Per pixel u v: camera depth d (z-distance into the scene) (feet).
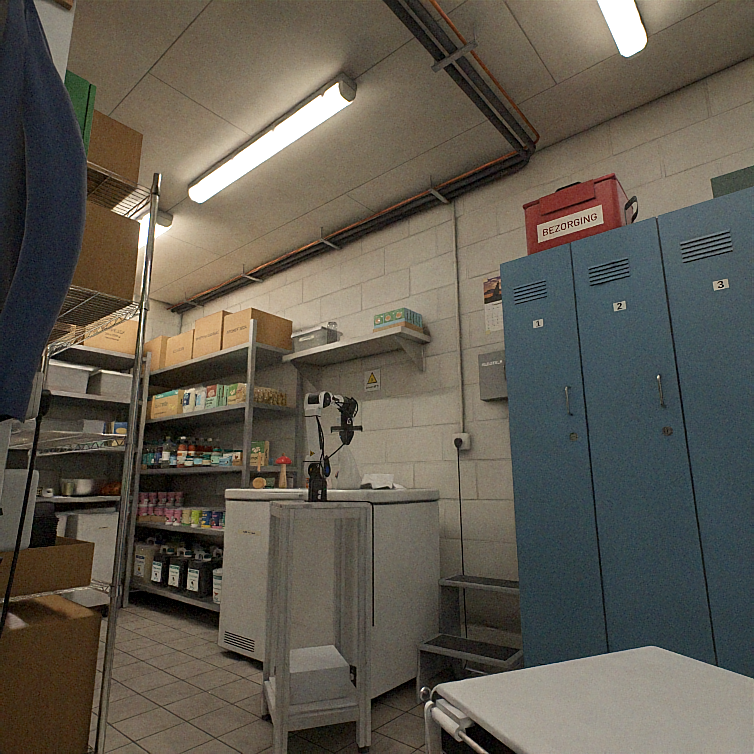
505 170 8.776
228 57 6.695
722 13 6.101
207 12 6.053
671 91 7.318
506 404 8.252
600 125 7.971
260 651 7.997
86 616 4.688
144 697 6.972
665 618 5.023
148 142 8.357
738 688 1.931
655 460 5.305
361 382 10.473
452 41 6.472
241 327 11.160
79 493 11.978
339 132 8.141
